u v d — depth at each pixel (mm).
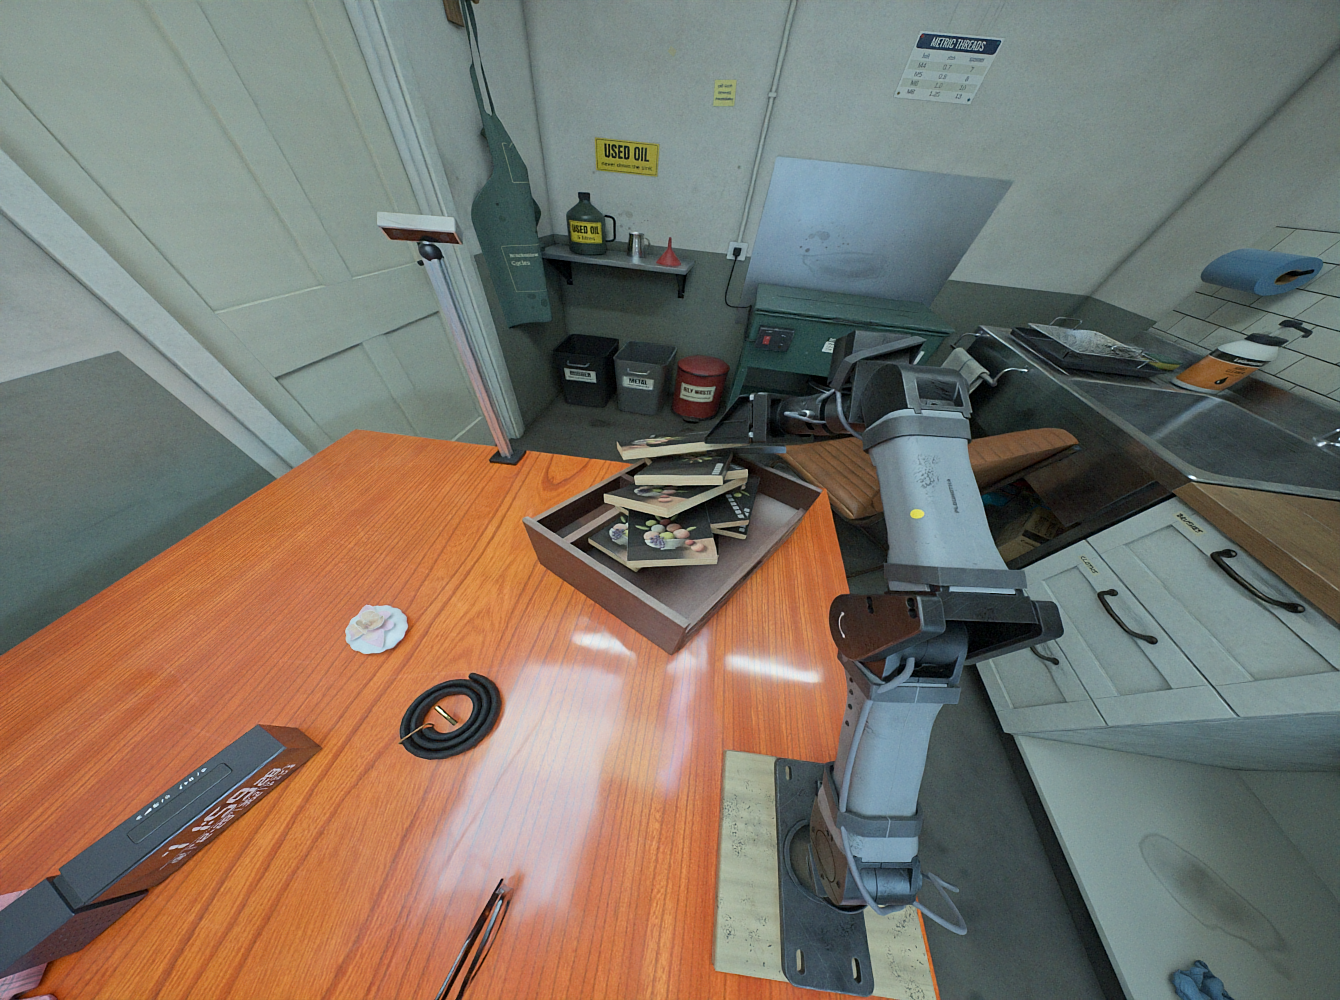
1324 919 788
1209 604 708
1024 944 797
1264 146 1273
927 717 286
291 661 515
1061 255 1665
